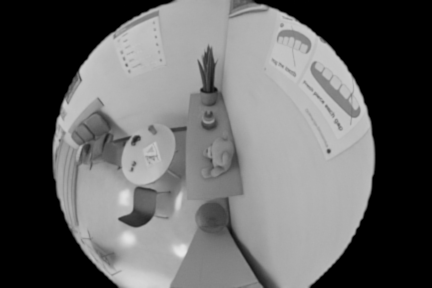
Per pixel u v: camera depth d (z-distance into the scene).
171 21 0.172
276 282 0.097
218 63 0.586
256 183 0.366
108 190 0.984
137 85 0.608
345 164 0.053
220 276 0.202
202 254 0.388
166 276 0.580
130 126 1.086
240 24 0.162
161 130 0.836
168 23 0.183
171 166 1.201
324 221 0.073
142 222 0.566
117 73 0.393
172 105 0.959
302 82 0.101
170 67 0.557
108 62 0.230
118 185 1.040
